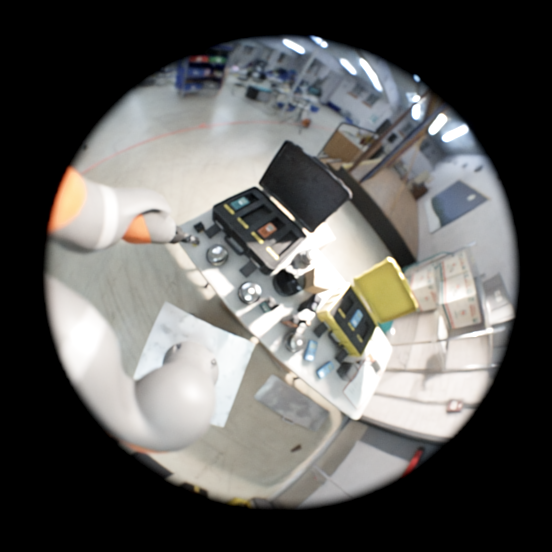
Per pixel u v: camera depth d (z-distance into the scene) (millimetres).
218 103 2649
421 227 3258
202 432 176
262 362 1278
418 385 920
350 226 2467
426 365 1012
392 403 980
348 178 2519
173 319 550
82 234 116
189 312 1182
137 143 1394
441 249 2015
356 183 2481
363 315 816
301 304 759
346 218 2503
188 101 2281
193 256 647
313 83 6272
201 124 2051
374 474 521
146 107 1701
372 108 7299
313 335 750
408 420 711
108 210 163
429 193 4370
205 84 2288
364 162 3252
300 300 787
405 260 2649
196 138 1867
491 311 483
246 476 730
